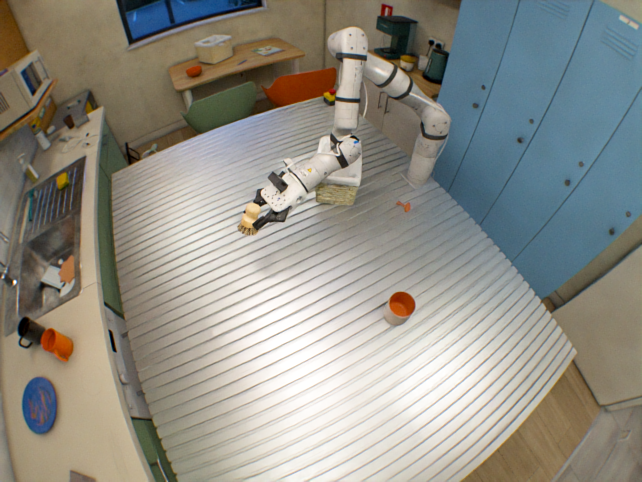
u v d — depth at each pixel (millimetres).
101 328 750
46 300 956
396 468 592
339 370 752
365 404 708
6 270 777
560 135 907
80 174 1173
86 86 1907
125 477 505
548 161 1020
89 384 644
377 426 671
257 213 779
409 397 703
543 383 683
